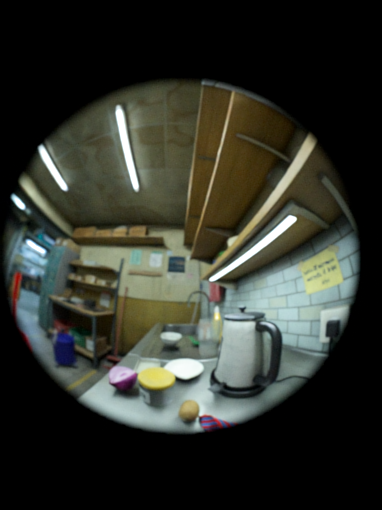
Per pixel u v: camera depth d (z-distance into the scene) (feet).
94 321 3.214
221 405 0.280
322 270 0.474
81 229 6.245
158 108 1.464
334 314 0.227
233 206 1.744
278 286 1.054
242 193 1.456
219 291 2.680
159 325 3.089
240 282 2.040
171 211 6.304
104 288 5.517
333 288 0.330
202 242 2.998
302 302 0.650
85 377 1.458
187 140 2.655
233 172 1.156
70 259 5.350
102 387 0.331
